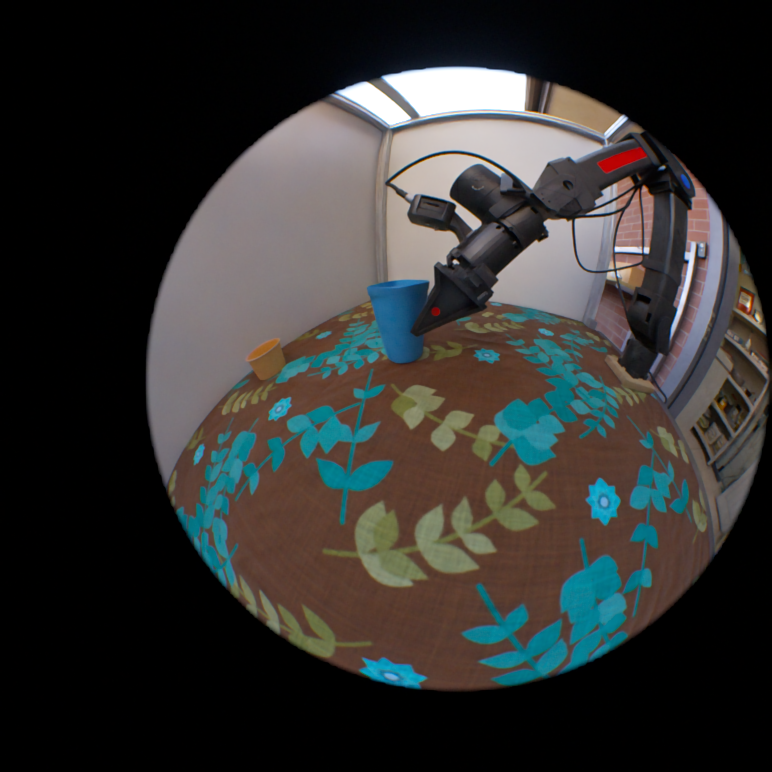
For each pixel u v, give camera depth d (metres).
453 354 0.245
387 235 0.453
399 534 0.076
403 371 0.208
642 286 0.148
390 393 0.176
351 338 0.282
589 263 0.368
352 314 0.405
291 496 0.075
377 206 0.362
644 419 0.150
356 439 0.128
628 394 0.191
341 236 0.313
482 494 0.102
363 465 0.111
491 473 0.115
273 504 0.063
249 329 0.169
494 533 0.080
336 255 0.329
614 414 0.160
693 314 0.248
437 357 0.236
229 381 0.138
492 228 0.136
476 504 0.096
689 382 0.323
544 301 0.491
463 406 0.168
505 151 0.204
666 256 0.082
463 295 0.162
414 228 0.429
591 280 0.398
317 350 0.247
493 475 0.114
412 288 0.159
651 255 0.110
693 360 0.281
